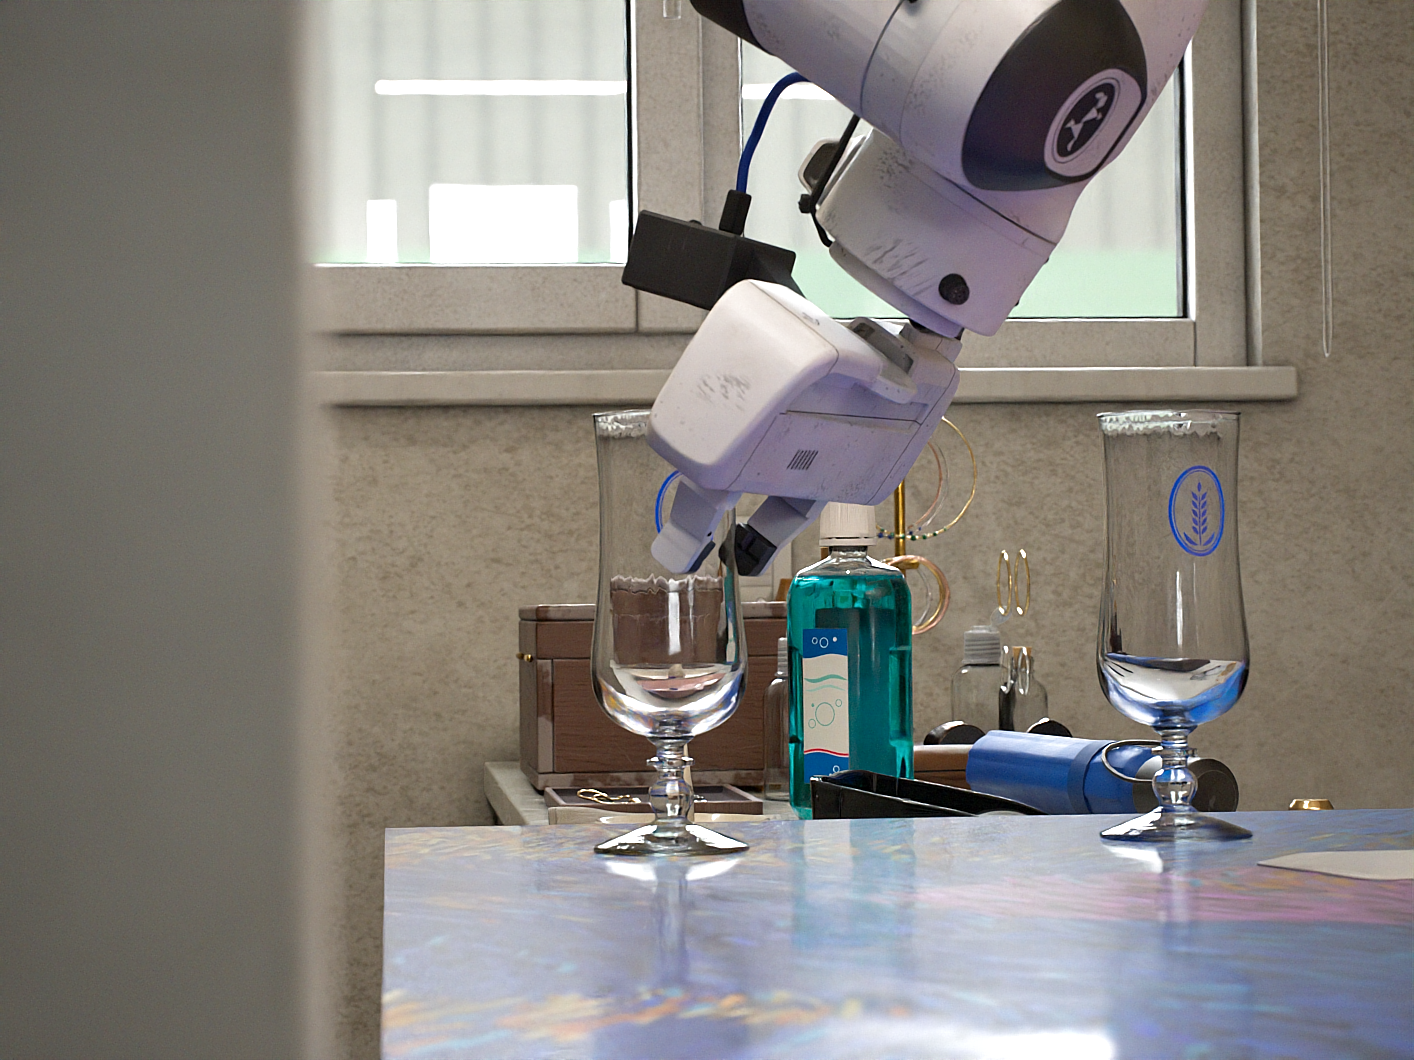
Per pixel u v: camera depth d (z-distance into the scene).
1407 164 2.967
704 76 2.947
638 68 2.920
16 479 0.192
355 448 2.861
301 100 0.195
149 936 0.192
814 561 2.901
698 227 1.303
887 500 2.909
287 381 0.194
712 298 1.299
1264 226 2.952
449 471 2.869
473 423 2.873
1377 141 2.965
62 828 0.192
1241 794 2.936
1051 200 1.261
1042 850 1.319
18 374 0.192
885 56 1.166
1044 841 1.369
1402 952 0.922
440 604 2.866
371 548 2.861
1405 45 2.970
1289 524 2.947
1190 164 3.002
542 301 2.905
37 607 0.192
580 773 2.323
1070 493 2.927
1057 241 1.281
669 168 2.920
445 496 2.868
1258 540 2.944
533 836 1.437
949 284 1.251
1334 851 1.295
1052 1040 0.746
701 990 0.852
